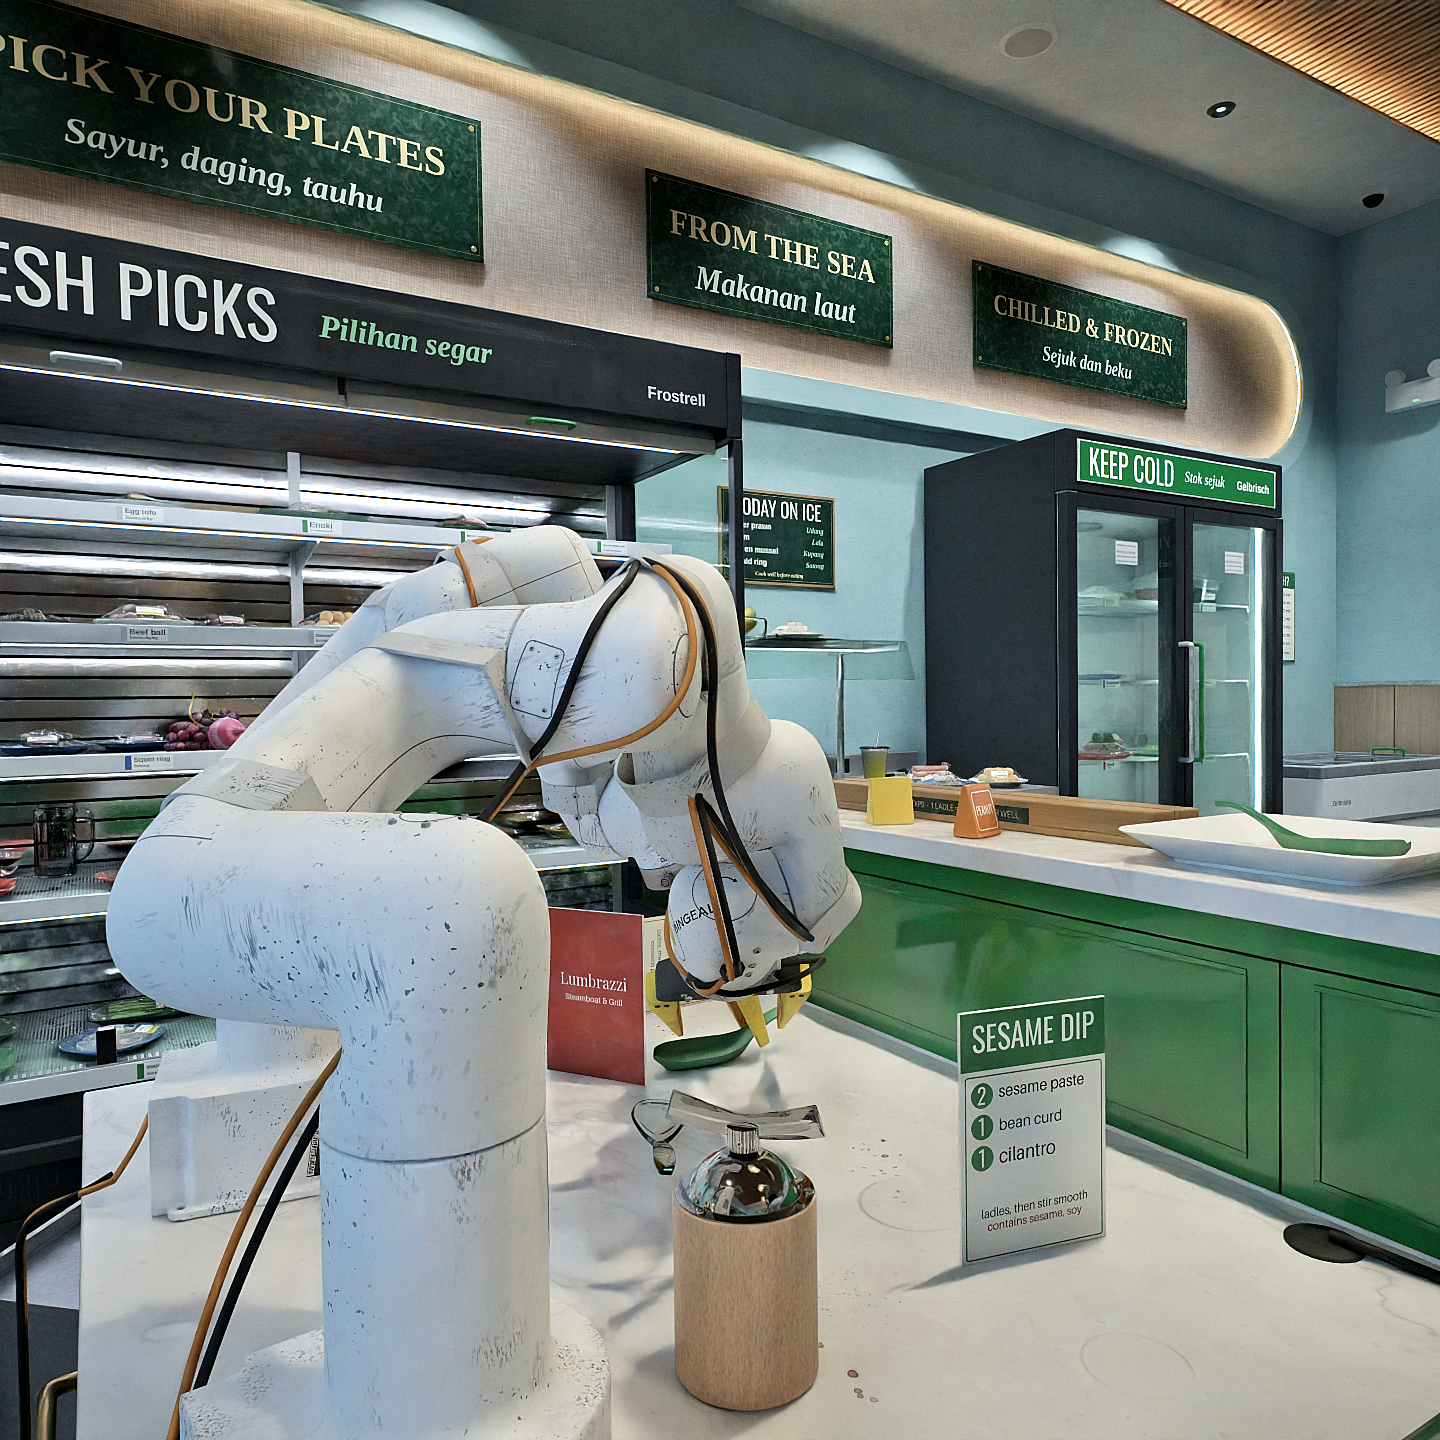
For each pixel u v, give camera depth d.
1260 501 3.849
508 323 2.266
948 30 3.619
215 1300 0.432
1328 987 0.641
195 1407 0.373
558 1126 0.803
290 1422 0.364
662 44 3.334
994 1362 0.511
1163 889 0.727
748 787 0.640
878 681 3.830
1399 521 5.094
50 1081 1.855
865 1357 0.516
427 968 0.341
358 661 0.515
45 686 2.388
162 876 0.374
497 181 3.060
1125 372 4.455
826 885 0.684
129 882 0.381
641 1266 0.602
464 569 0.775
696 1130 0.792
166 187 2.602
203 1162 0.669
